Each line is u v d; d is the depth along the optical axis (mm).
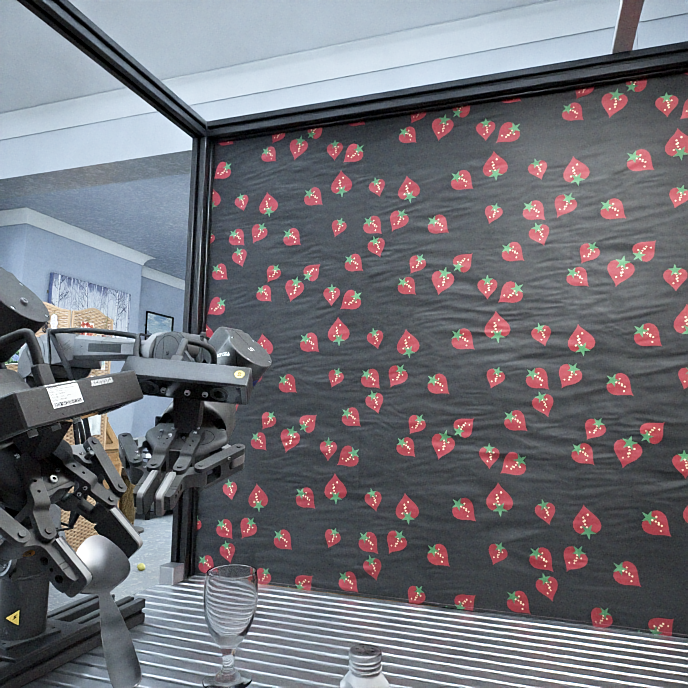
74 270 4769
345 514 1189
